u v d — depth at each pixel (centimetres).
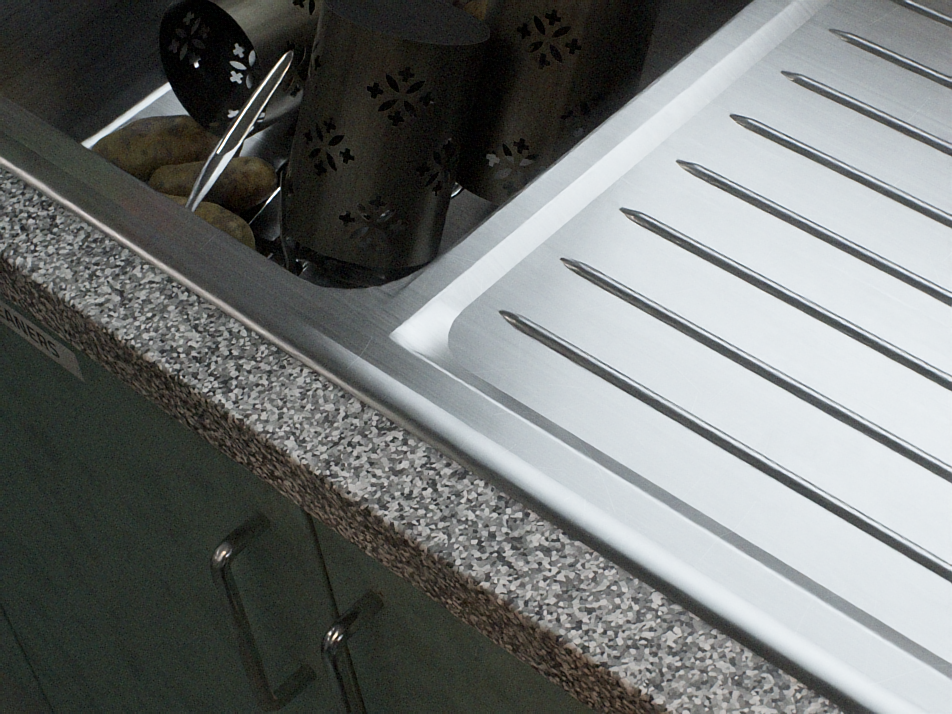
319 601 108.0
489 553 87.7
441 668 101.3
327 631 100.5
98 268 103.3
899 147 103.2
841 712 80.0
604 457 90.9
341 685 102.2
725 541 86.4
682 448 91.1
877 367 93.0
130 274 102.7
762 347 94.7
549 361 95.7
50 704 174.1
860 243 98.7
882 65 107.9
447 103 116.8
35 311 106.1
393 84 125.4
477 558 87.6
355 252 119.4
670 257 99.6
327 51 116.4
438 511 89.7
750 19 110.8
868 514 87.2
